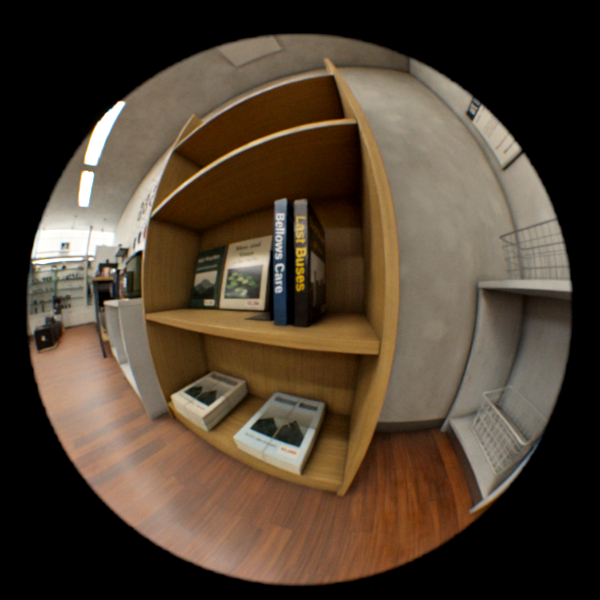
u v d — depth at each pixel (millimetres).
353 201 421
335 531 118
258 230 539
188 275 611
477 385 303
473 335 335
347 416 497
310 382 540
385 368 183
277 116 303
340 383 504
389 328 177
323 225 464
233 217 551
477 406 294
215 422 425
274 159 260
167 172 363
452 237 333
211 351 695
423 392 417
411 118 245
